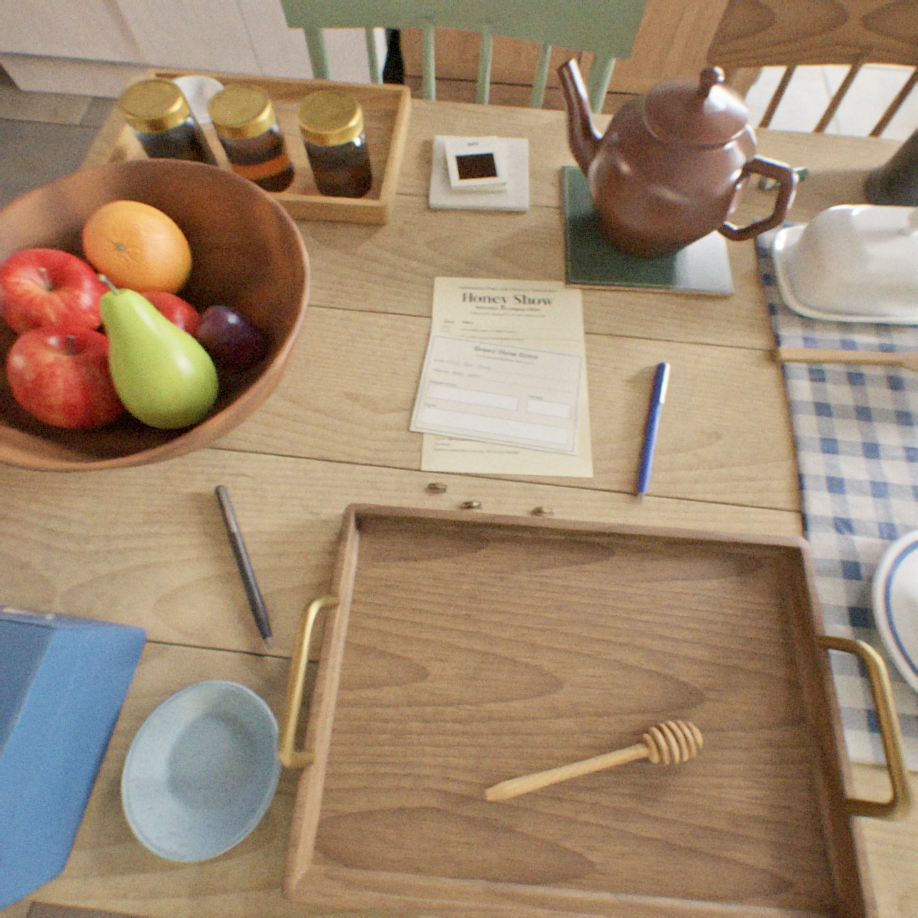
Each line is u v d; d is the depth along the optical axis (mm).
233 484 397
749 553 374
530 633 352
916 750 329
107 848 309
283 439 412
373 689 338
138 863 306
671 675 342
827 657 329
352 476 401
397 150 504
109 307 306
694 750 308
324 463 405
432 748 325
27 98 1704
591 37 517
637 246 450
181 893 301
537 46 1493
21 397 328
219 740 327
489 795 304
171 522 386
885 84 1763
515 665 344
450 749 325
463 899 284
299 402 425
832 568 372
